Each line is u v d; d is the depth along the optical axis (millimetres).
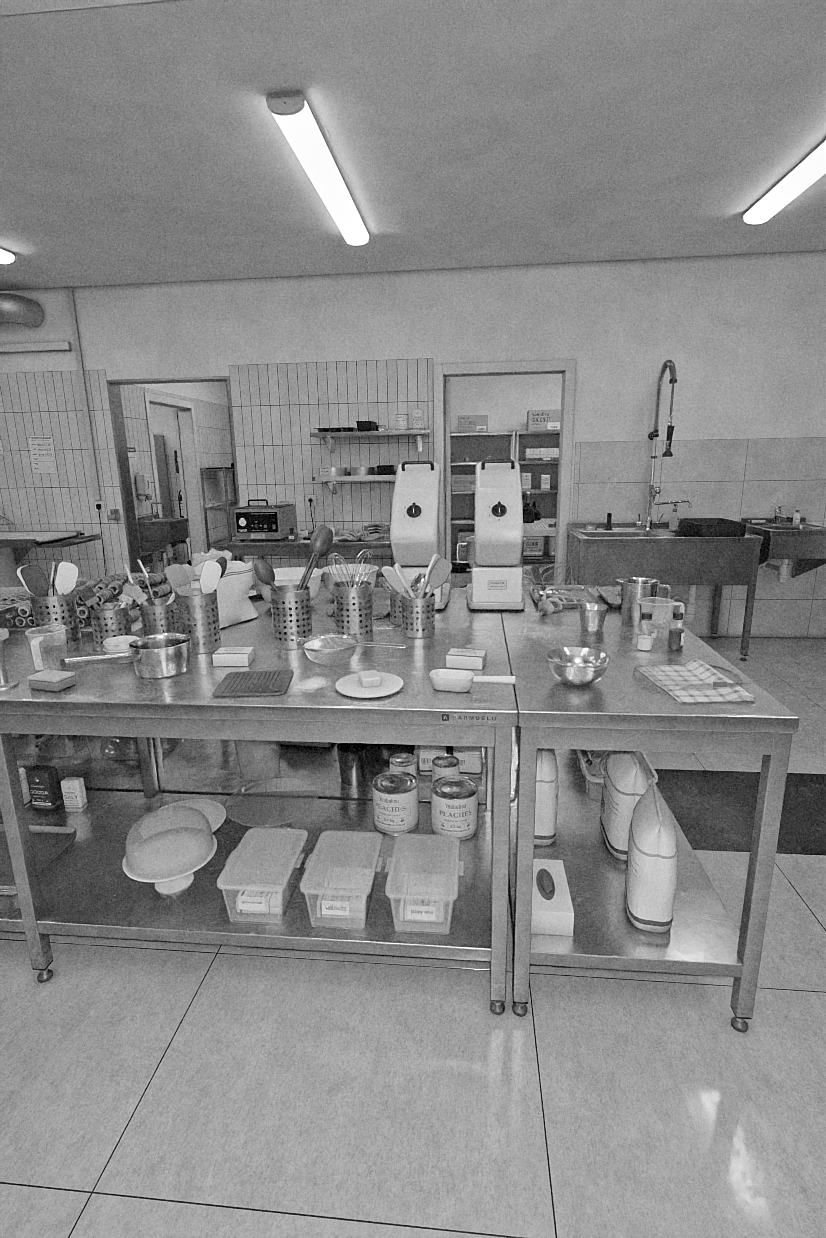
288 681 1599
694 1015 1603
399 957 1808
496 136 2676
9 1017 1633
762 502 4685
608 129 2635
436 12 1930
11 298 4634
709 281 4370
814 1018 1588
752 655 4483
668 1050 1510
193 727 1500
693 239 3987
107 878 1866
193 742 2772
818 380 4452
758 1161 1269
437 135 2659
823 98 2433
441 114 2498
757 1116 1355
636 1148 1297
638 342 4508
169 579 1828
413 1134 1331
